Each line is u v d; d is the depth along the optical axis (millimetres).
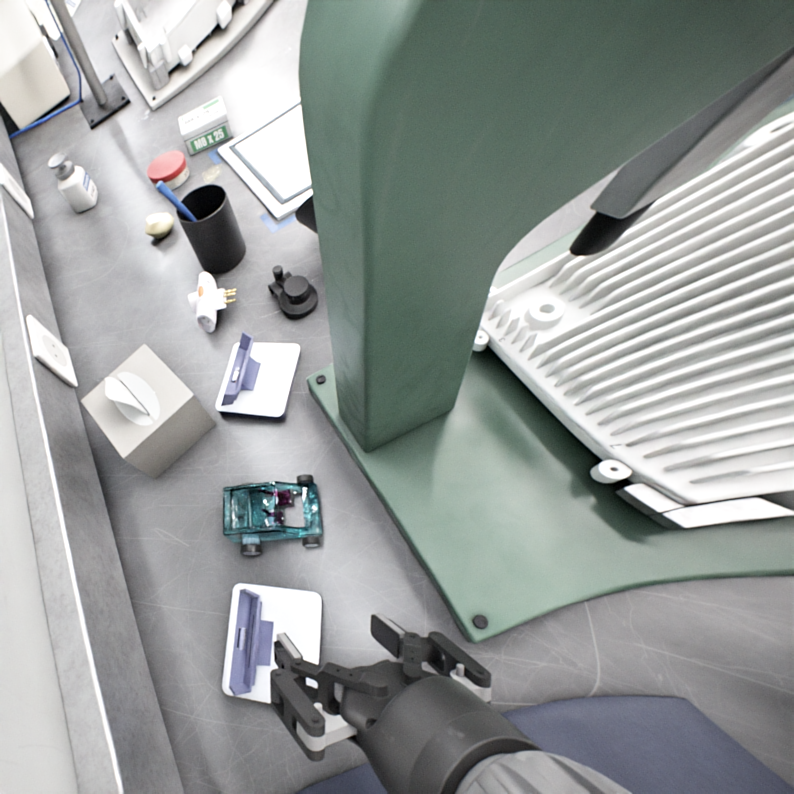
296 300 574
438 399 400
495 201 215
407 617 406
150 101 946
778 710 336
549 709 342
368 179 178
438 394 390
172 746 431
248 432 543
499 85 171
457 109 169
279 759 395
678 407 330
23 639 352
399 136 166
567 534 362
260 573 469
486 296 285
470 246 236
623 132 219
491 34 157
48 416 507
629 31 184
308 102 189
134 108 984
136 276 735
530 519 376
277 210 671
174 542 518
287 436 522
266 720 412
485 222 225
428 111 164
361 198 189
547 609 347
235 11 932
